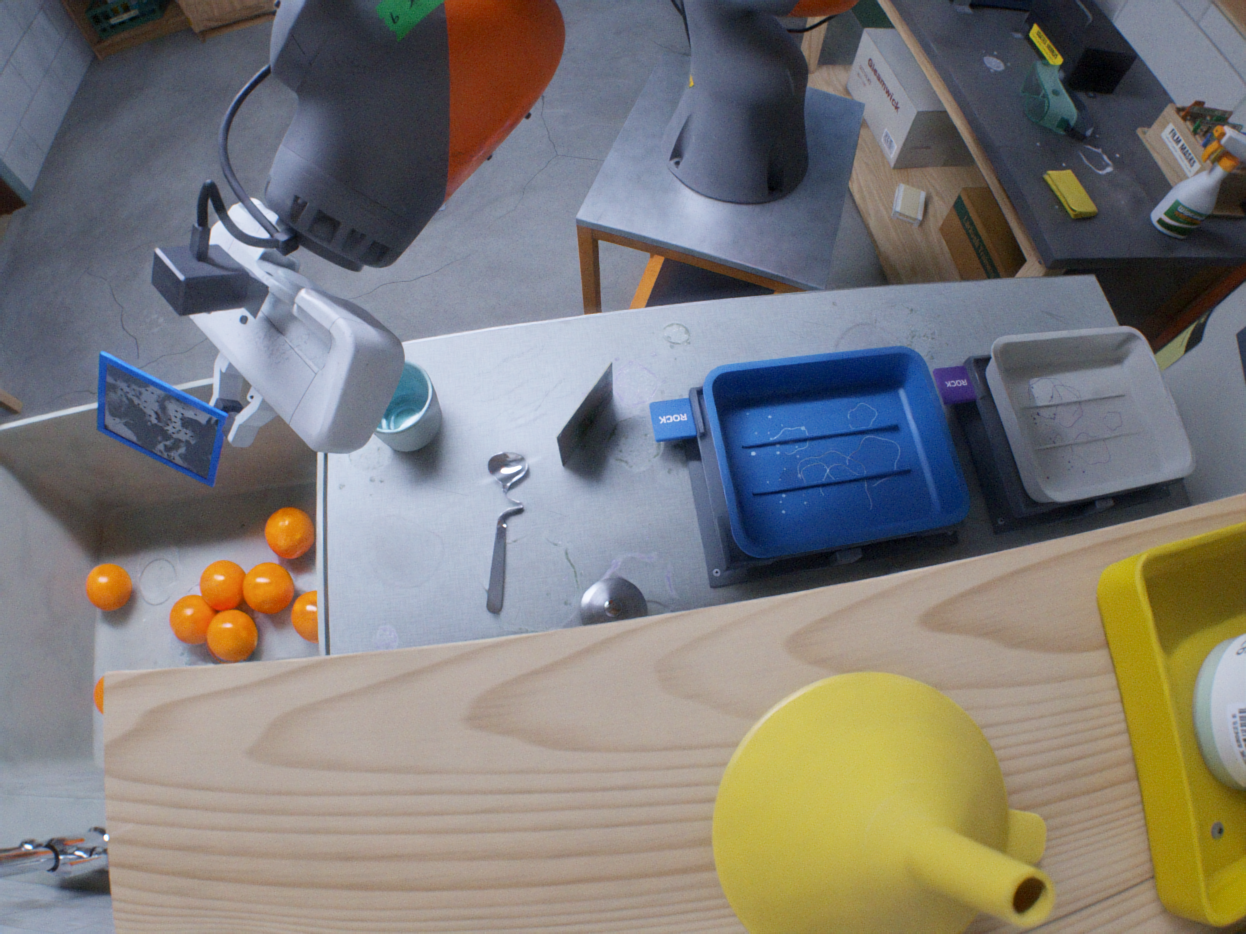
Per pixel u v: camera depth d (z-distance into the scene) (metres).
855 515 0.668
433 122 0.330
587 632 0.247
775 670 0.242
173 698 0.234
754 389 0.712
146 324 1.867
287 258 0.404
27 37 1.990
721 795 0.225
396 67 0.303
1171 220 0.899
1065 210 0.935
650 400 0.759
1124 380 0.730
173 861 0.211
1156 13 1.045
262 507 1.036
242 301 0.338
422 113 0.323
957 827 0.162
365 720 0.234
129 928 0.199
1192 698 0.229
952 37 1.096
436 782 0.227
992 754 0.222
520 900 0.212
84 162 2.174
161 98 2.291
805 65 0.838
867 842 0.169
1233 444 0.670
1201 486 0.732
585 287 1.133
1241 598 0.244
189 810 0.219
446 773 0.228
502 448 0.738
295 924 0.206
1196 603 0.244
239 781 0.224
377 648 0.659
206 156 2.136
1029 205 0.935
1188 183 0.844
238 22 2.412
